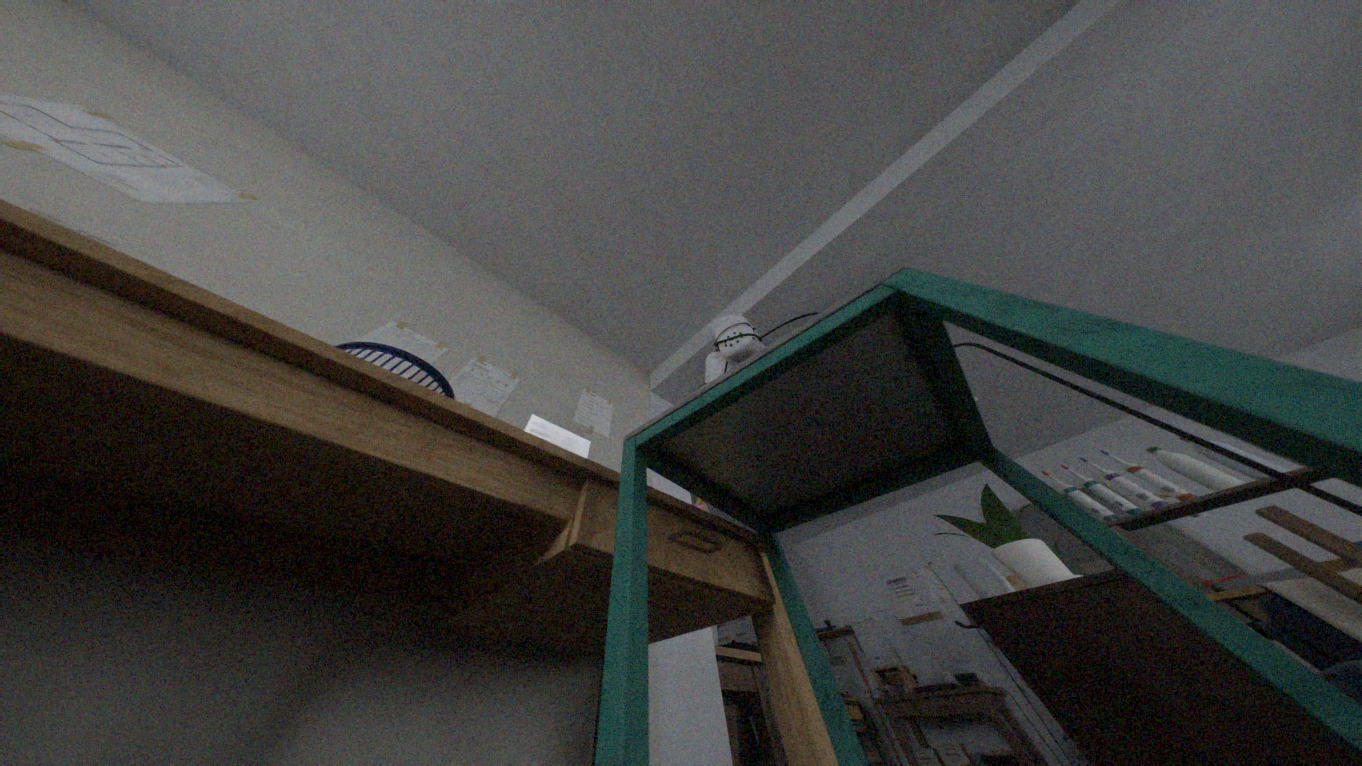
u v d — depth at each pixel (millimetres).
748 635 4019
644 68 1323
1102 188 1664
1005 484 3182
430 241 1651
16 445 406
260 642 499
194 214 914
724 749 850
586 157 1512
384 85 1332
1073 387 305
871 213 1493
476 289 1621
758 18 1242
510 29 1241
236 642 486
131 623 443
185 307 294
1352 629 791
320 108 1372
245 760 429
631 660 253
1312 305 2164
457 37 1251
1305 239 1870
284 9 1192
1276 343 2368
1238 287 2059
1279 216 1782
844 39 1286
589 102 1386
